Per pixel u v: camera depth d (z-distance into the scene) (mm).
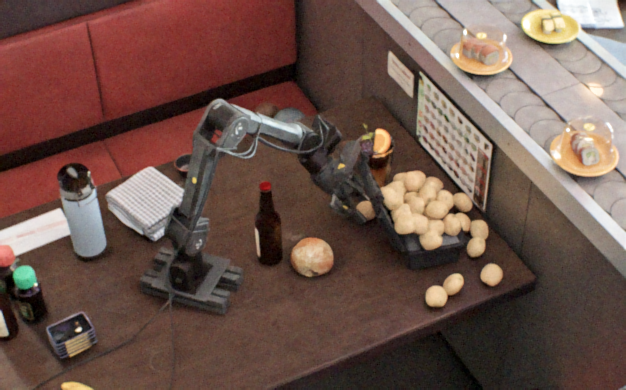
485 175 2574
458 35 2699
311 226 2647
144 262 2572
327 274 2525
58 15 3032
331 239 2611
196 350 2366
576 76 2558
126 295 2494
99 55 3137
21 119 3148
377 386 3191
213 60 3336
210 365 2334
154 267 2559
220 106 2292
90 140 3386
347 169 2525
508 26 2717
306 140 2486
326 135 2552
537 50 2635
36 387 2295
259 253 2533
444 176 2768
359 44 3053
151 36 3177
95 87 3201
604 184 2269
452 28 2724
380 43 2920
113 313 2454
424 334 2423
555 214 2357
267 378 2303
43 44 3031
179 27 3203
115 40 3129
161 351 2367
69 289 2513
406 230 2394
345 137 2897
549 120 2436
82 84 3171
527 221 2485
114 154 3315
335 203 2572
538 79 2546
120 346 2380
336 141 2585
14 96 3087
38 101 3136
